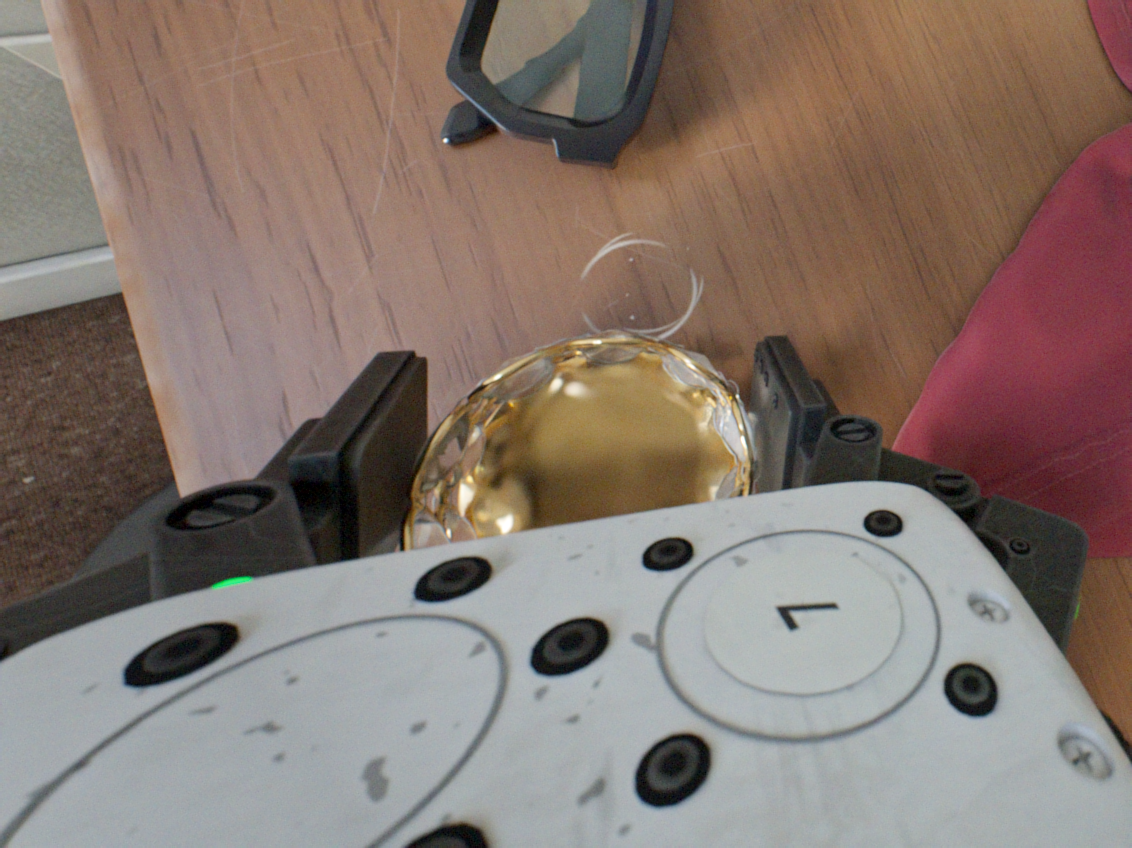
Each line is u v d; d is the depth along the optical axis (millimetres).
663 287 168
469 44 145
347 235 143
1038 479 196
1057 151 240
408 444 115
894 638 65
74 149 362
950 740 55
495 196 157
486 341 148
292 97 145
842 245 193
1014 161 230
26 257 440
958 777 52
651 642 60
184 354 127
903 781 51
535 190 161
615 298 163
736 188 183
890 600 70
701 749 50
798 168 193
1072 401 209
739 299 176
